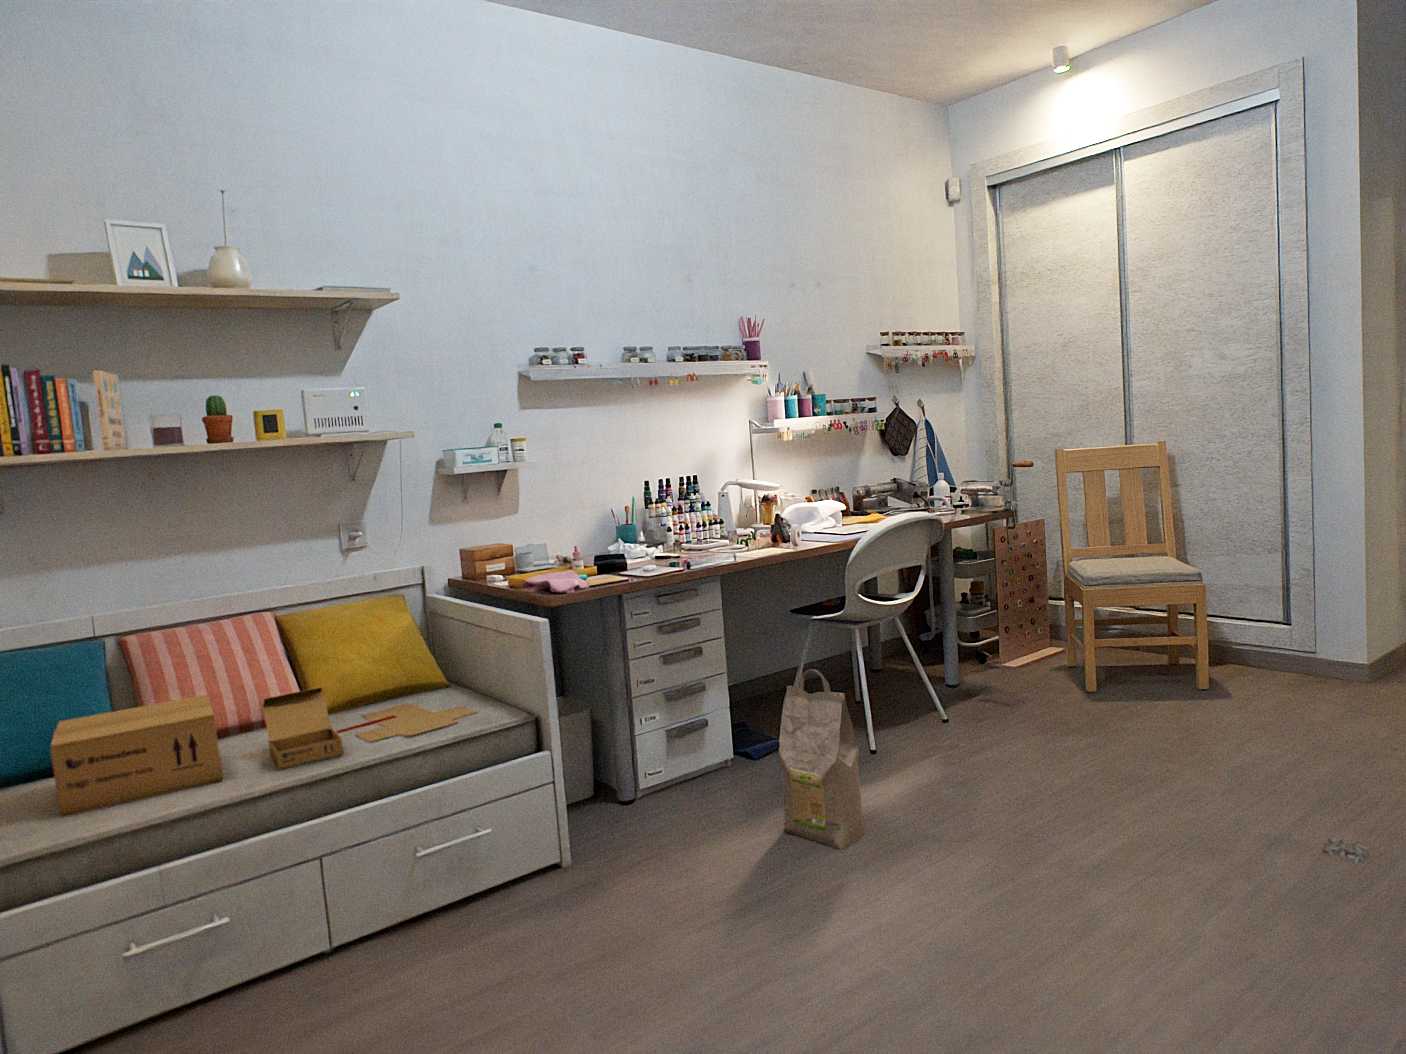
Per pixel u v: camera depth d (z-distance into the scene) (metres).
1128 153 4.235
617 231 3.718
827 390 4.439
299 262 3.003
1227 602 4.124
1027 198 4.692
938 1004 1.903
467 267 3.344
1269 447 3.919
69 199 2.632
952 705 3.835
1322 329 3.698
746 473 4.149
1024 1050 1.747
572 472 3.621
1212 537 4.142
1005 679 4.144
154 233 2.663
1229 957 1.984
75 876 1.974
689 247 3.932
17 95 2.556
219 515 2.880
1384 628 3.820
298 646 2.840
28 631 2.557
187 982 2.078
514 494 3.475
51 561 2.626
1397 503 3.877
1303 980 1.888
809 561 4.394
